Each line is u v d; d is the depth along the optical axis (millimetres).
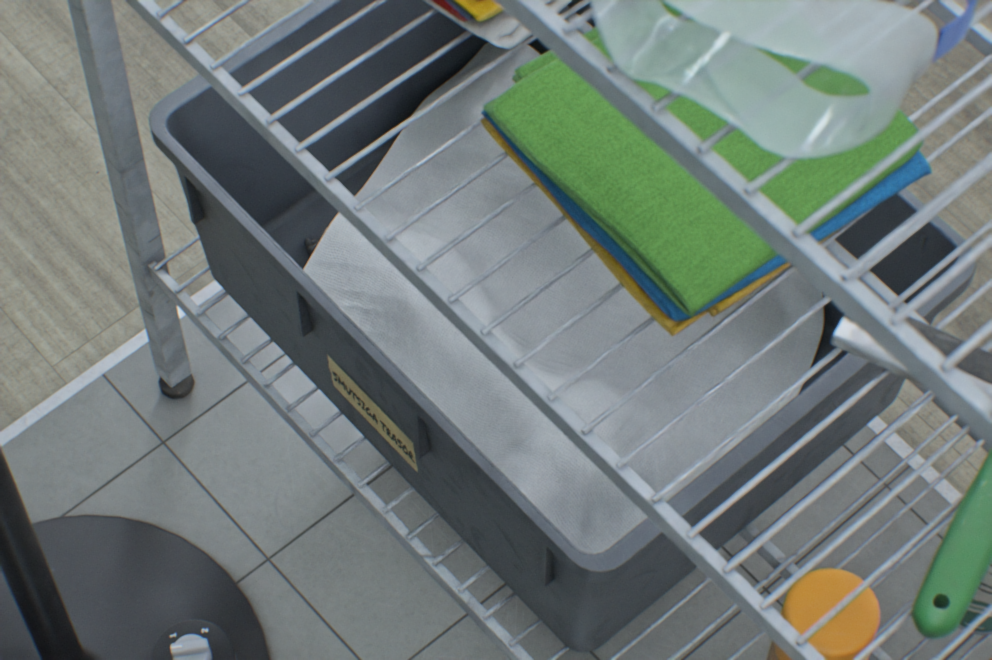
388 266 1710
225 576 1885
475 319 1311
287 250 1806
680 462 1680
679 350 1756
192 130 1667
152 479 1950
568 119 1331
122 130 1657
